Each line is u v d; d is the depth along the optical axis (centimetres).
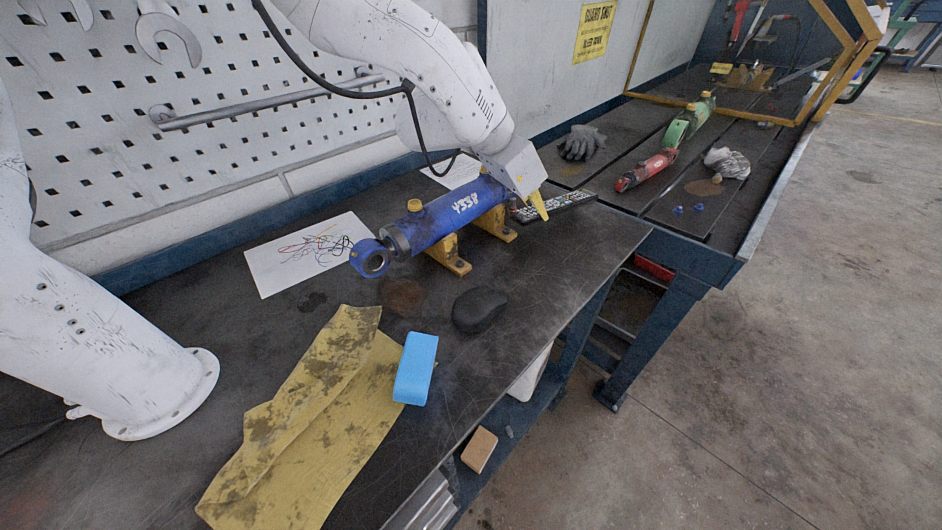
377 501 33.0
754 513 101.2
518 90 99.0
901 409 123.8
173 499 33.6
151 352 35.9
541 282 55.7
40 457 36.9
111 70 44.0
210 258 62.4
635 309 133.8
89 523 32.3
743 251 66.2
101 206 49.7
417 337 39.2
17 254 25.1
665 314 86.0
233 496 32.8
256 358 45.7
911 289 168.5
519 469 111.2
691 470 110.0
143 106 47.7
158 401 37.6
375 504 32.8
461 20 81.5
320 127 67.2
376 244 50.1
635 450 114.9
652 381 133.8
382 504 32.8
